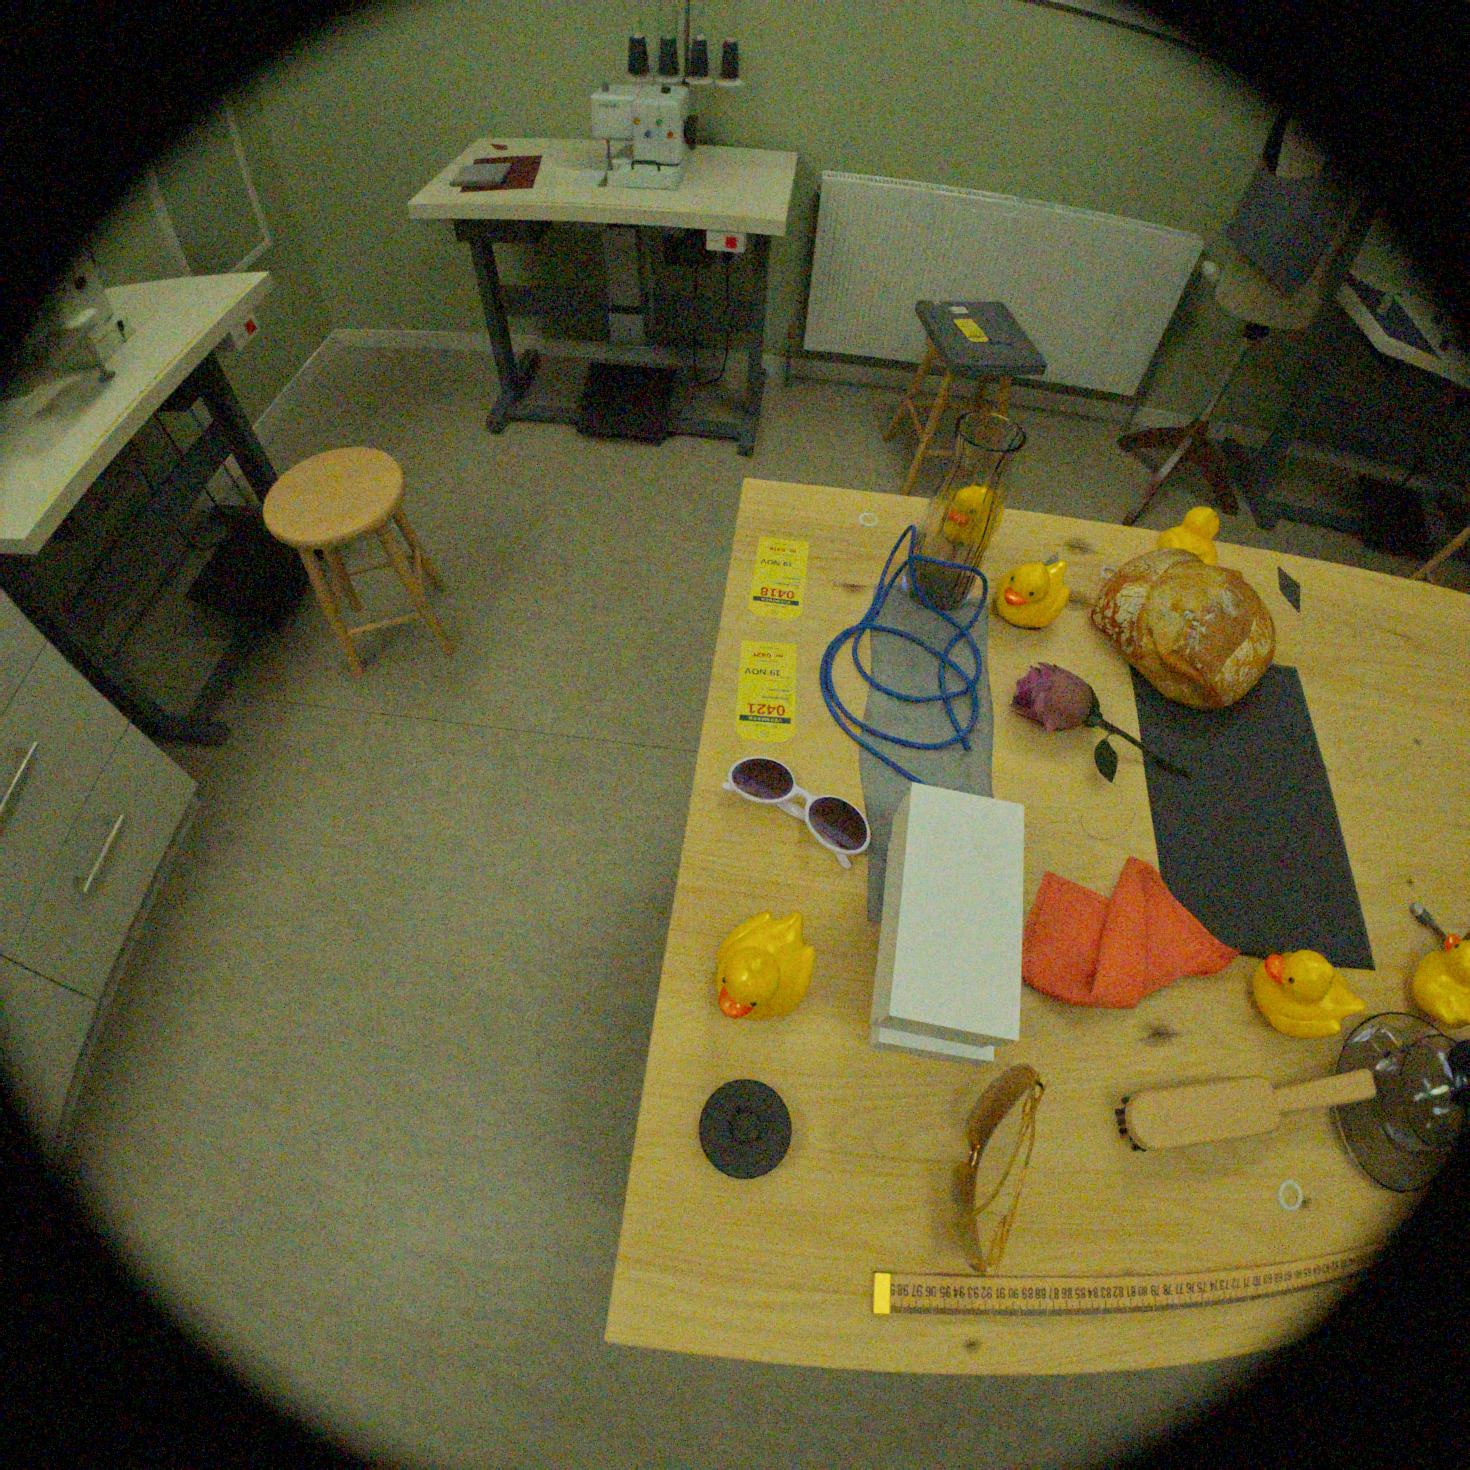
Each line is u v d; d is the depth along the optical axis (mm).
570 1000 1413
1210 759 711
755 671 744
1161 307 2140
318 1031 1348
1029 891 628
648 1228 478
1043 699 685
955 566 736
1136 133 1809
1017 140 1890
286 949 1430
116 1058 1277
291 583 1890
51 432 1170
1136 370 2330
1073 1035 562
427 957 1442
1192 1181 502
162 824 1406
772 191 1788
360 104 1925
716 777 675
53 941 1128
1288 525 2341
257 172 1990
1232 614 694
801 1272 467
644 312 2006
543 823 1616
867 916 609
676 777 1695
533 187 1761
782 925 550
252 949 1424
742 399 2530
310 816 1595
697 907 607
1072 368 2367
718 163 1894
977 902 503
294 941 1440
